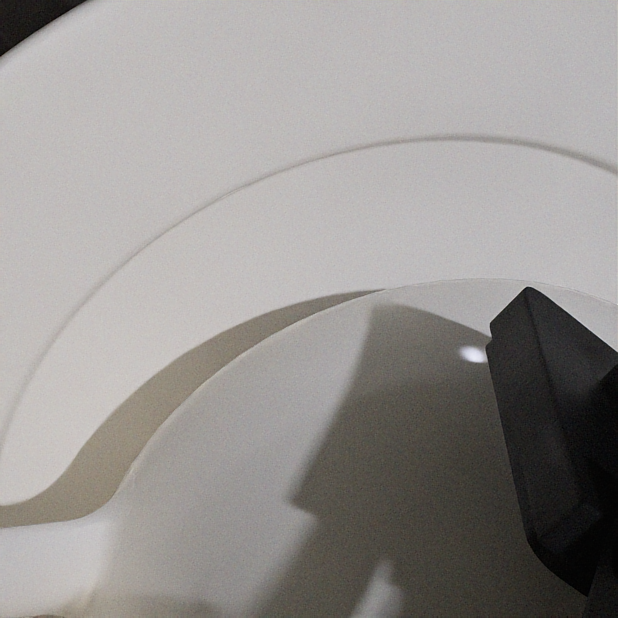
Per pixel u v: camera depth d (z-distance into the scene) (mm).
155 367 207
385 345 175
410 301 182
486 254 210
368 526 160
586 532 121
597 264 213
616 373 144
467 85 187
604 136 196
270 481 169
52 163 178
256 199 194
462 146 196
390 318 179
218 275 201
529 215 206
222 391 181
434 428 166
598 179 203
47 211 183
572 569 124
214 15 172
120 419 210
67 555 183
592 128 195
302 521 164
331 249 203
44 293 190
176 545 173
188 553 172
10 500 210
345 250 204
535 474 128
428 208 202
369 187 197
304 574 160
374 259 206
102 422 209
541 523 123
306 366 176
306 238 201
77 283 191
